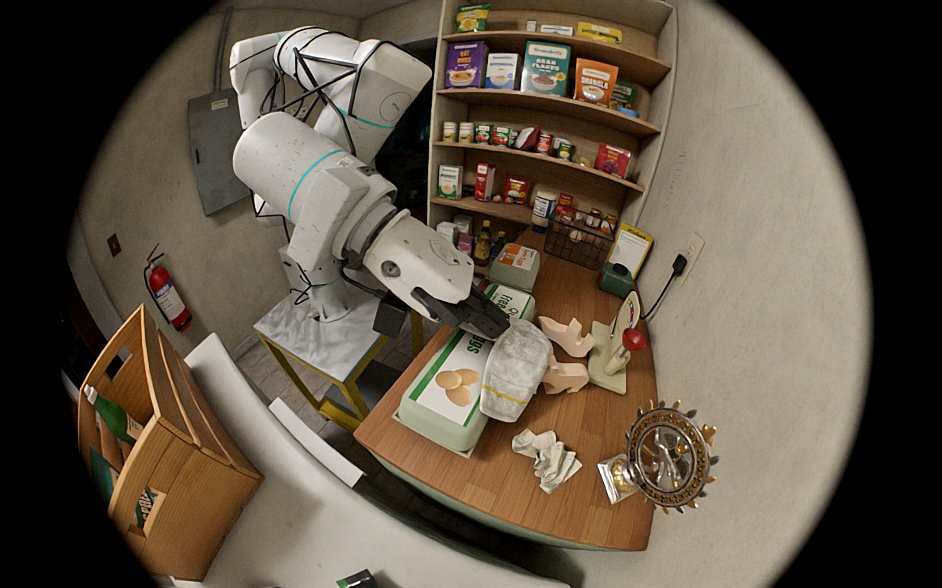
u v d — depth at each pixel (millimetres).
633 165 891
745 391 144
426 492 366
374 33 782
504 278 501
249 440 273
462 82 756
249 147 130
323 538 199
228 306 1108
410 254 199
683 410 259
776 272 117
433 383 270
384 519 242
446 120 972
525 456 275
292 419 341
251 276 1224
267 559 139
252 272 1221
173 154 356
